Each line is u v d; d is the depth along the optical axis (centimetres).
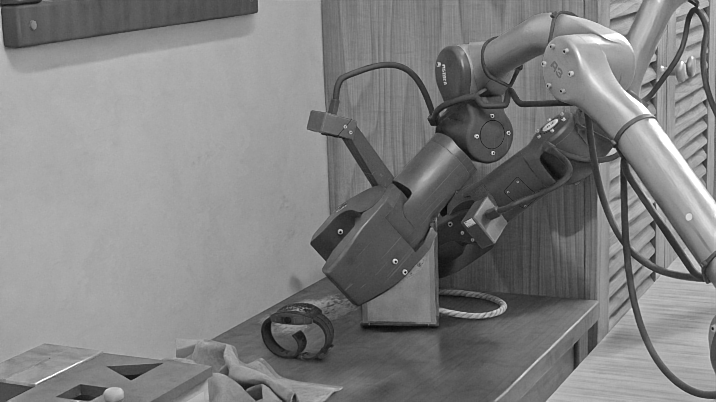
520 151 170.3
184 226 159.5
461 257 170.9
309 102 186.8
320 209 191.6
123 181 147.8
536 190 168.7
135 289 151.0
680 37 221.2
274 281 180.4
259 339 163.0
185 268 160.2
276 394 134.5
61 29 133.0
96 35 138.4
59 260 138.3
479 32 178.9
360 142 154.5
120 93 146.4
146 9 146.0
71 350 131.1
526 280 182.8
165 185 155.3
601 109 132.8
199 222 162.4
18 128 131.4
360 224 151.3
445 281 188.0
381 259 152.1
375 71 186.4
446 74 156.1
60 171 137.7
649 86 203.2
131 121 148.5
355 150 155.2
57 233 137.8
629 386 137.3
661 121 208.0
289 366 152.5
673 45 212.8
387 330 164.8
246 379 136.6
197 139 161.1
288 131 181.7
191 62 159.0
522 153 169.5
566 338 161.4
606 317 184.0
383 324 165.6
